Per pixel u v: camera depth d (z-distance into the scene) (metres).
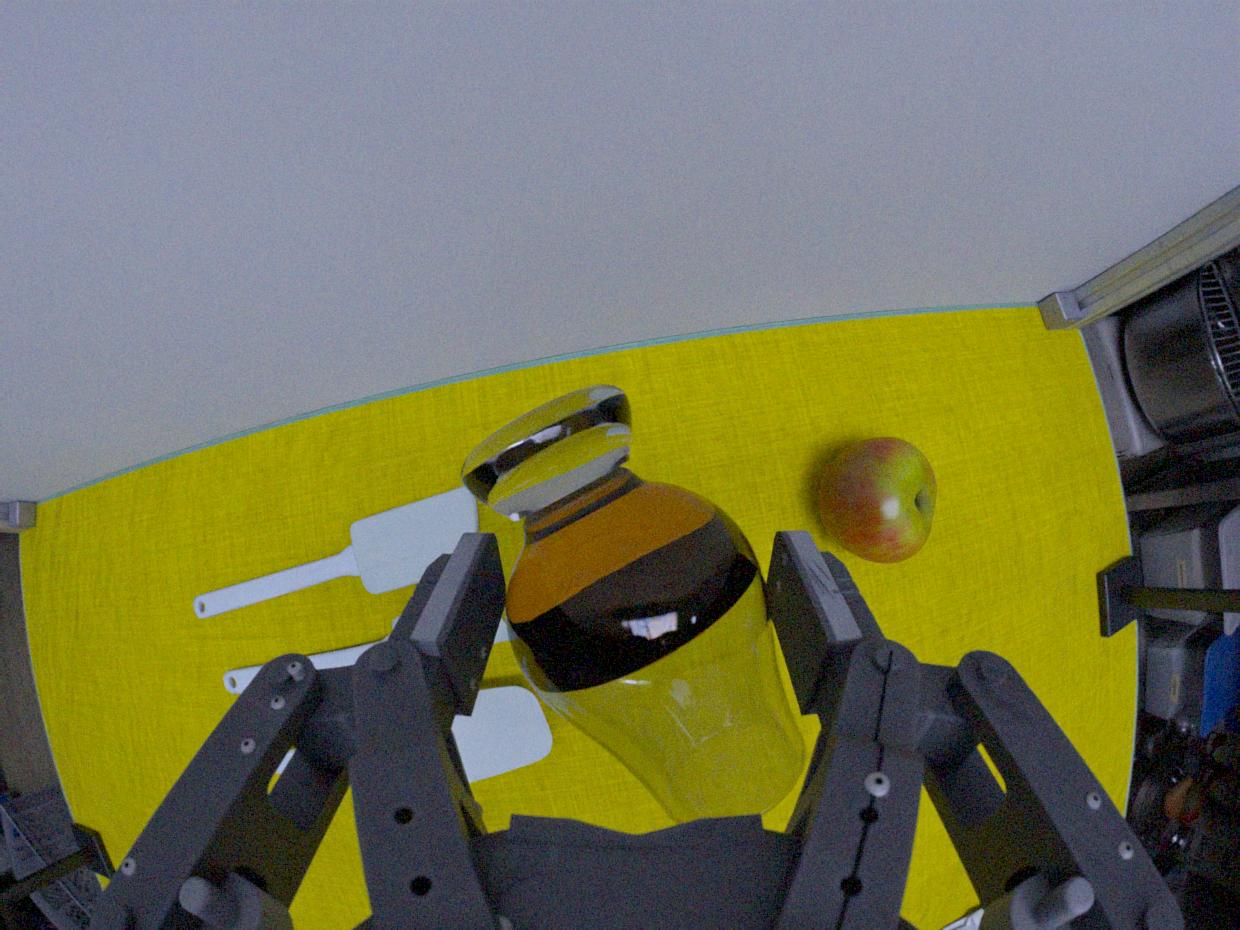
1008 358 0.318
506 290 0.217
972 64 0.100
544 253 0.194
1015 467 0.304
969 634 0.285
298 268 0.156
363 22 0.073
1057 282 0.285
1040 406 0.312
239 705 0.056
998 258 0.243
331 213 0.134
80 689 0.258
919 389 0.312
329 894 0.244
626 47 0.099
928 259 0.242
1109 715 0.270
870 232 0.210
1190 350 0.596
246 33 0.062
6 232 0.063
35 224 0.070
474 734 0.260
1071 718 0.271
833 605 0.082
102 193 0.079
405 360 0.265
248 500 0.292
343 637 0.280
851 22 0.091
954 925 0.238
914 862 0.255
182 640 0.273
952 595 0.289
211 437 0.292
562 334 0.280
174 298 0.140
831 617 0.079
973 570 0.292
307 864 0.052
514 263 0.196
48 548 0.278
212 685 0.269
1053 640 0.283
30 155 0.051
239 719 0.054
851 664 0.067
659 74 0.110
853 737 0.055
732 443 0.303
